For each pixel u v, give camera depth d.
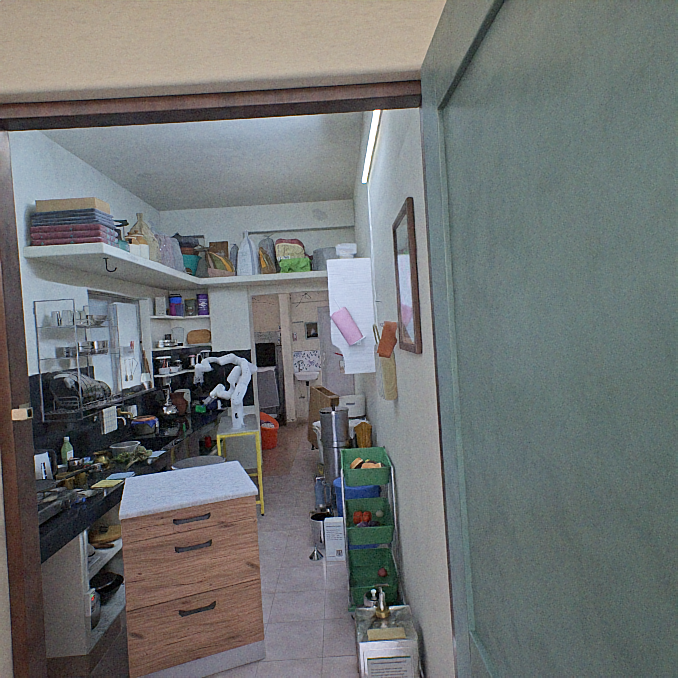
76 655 2.420
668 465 0.335
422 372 1.614
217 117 1.013
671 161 0.315
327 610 2.816
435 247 0.885
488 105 0.617
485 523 0.738
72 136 3.414
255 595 2.413
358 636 1.996
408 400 1.997
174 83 0.934
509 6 0.542
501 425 0.642
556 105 0.452
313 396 6.108
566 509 0.482
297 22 0.929
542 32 0.471
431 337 1.422
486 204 0.644
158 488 2.483
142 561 2.238
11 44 0.929
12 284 1.004
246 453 5.528
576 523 0.465
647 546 0.364
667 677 0.354
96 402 3.475
